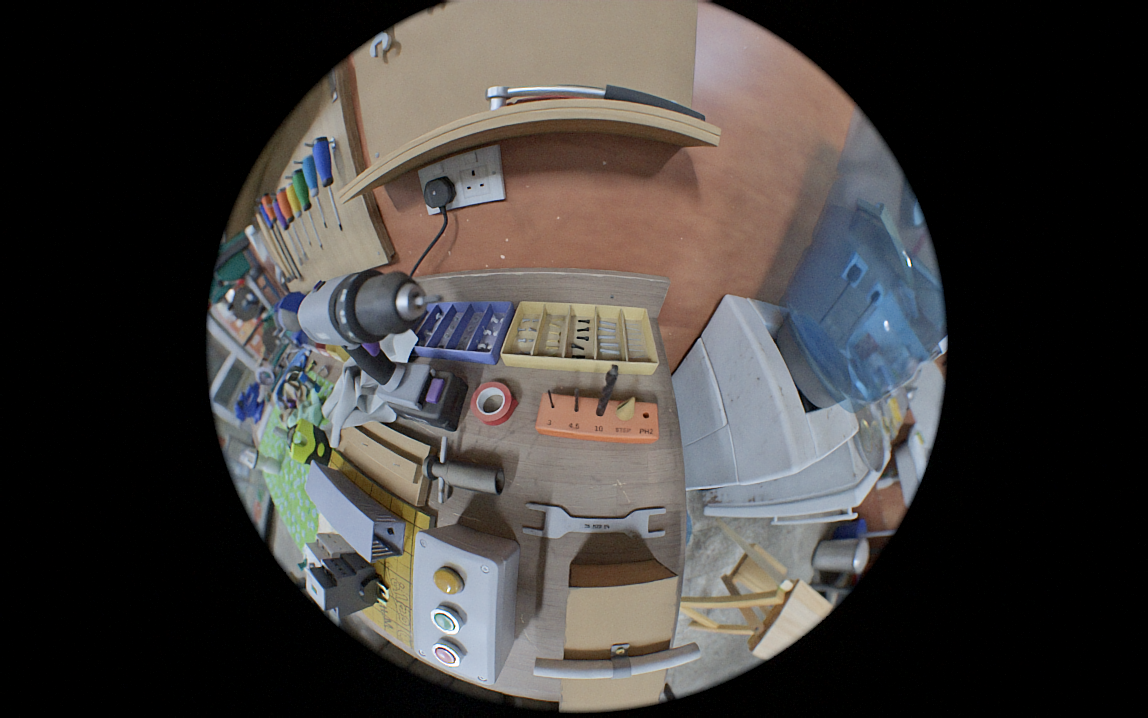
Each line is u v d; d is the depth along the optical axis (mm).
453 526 139
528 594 104
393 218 233
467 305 372
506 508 179
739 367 266
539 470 214
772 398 184
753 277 293
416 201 219
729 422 271
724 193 193
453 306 372
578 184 223
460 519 160
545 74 85
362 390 216
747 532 537
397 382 193
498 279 335
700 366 396
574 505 187
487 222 269
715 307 368
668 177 198
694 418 392
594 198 239
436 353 300
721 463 262
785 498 278
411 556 99
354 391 214
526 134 156
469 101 101
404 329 106
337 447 157
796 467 113
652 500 187
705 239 261
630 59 60
